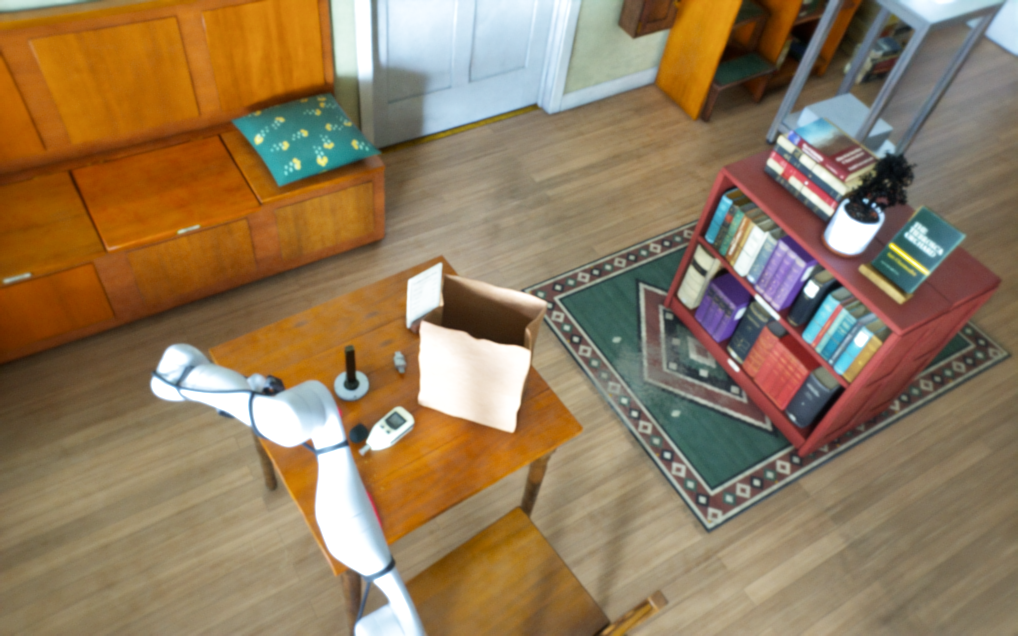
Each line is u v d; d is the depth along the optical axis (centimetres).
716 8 386.2
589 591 262.0
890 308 249.3
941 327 264.0
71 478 265.9
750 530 282.4
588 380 313.0
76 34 262.2
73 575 247.7
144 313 301.4
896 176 239.5
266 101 316.0
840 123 394.0
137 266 283.4
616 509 280.9
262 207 294.3
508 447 206.7
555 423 212.8
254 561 255.6
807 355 289.3
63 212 275.7
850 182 260.8
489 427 209.7
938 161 425.8
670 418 306.3
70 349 295.2
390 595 144.4
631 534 275.9
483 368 192.2
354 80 335.9
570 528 274.5
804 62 383.7
